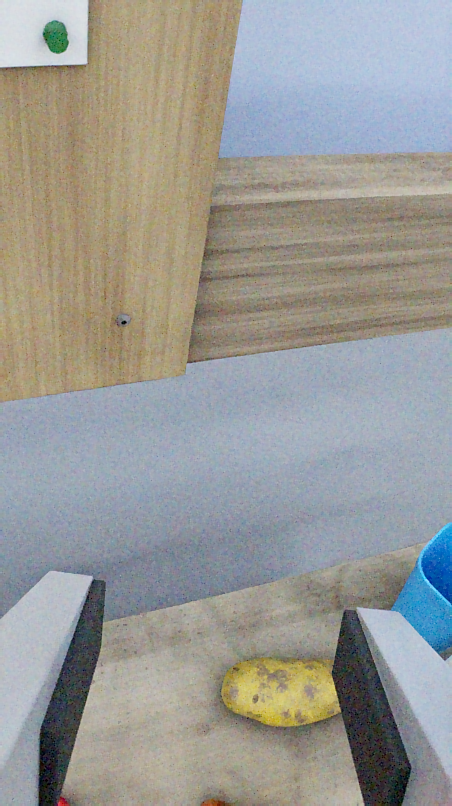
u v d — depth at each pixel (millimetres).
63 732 71
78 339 353
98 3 232
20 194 279
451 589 518
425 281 426
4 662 70
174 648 497
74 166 278
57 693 73
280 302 399
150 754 449
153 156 286
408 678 78
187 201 309
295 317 413
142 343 370
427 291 434
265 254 367
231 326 402
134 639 496
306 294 401
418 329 462
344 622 98
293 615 527
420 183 369
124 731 456
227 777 448
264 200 340
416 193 367
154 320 360
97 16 235
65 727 72
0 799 52
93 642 90
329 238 372
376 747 75
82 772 436
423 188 368
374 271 404
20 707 62
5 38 228
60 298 328
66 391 380
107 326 352
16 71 241
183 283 346
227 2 245
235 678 459
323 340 439
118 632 498
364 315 432
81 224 300
